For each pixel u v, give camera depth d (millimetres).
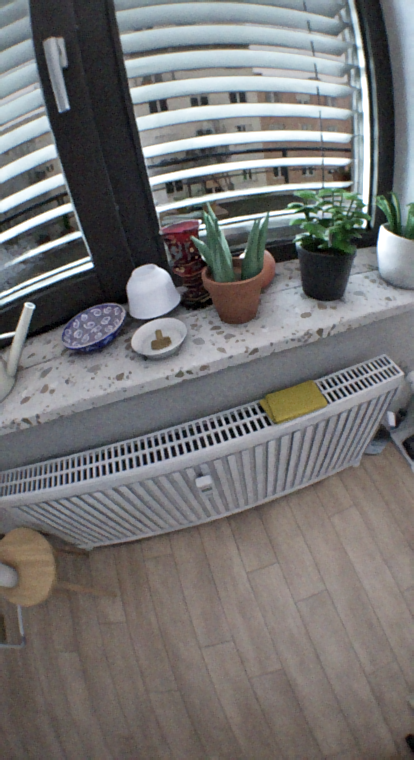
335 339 672
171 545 966
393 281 495
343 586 749
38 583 516
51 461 593
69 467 578
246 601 775
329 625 650
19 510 566
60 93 233
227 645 653
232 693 500
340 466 946
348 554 836
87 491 568
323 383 666
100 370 433
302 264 466
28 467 583
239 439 588
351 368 683
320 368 730
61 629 677
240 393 698
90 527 720
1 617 648
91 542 818
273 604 752
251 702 463
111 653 624
